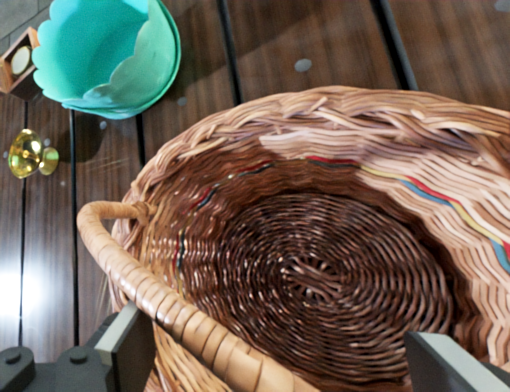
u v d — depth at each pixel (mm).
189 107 403
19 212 598
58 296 494
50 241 528
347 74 299
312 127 185
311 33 326
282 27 346
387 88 278
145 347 103
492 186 145
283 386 71
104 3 461
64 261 499
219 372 79
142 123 450
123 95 392
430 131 149
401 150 166
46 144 581
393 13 285
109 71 502
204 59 401
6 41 2190
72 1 451
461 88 249
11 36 2156
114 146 473
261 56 355
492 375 59
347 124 168
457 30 256
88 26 492
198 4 421
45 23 455
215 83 385
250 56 363
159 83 408
